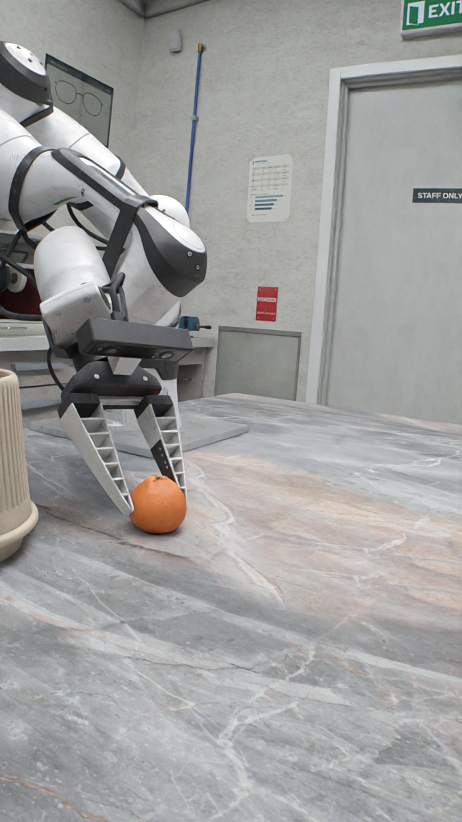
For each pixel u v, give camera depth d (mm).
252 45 2236
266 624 366
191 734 253
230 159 2359
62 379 1773
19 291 1832
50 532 490
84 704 267
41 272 611
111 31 2338
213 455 833
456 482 768
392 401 2190
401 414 2178
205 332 2524
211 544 498
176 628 352
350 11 2004
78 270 601
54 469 691
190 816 203
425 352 2102
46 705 262
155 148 2553
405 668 319
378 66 1970
